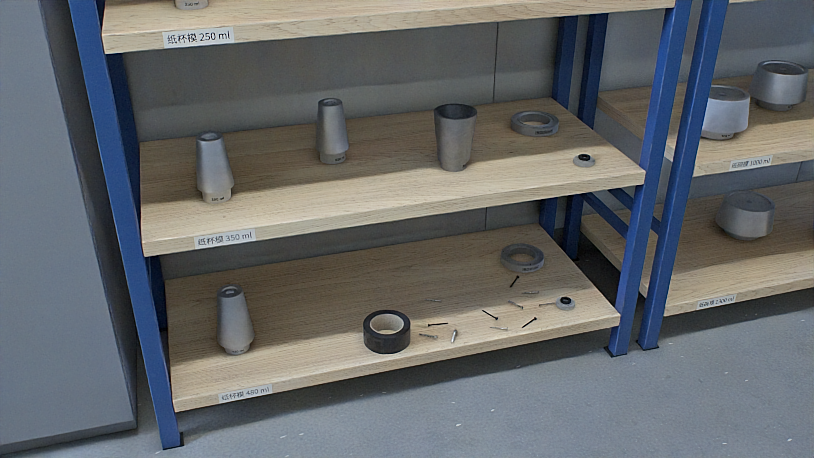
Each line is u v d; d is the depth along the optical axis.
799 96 2.095
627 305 2.004
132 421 1.838
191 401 1.747
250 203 1.664
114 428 1.832
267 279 2.148
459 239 2.336
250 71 1.943
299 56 1.961
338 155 1.827
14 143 1.412
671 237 1.933
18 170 1.437
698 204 2.531
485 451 1.794
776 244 2.318
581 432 1.846
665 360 2.074
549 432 1.846
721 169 1.872
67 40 1.593
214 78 1.926
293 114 2.031
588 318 2.000
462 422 1.874
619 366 2.053
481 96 2.167
